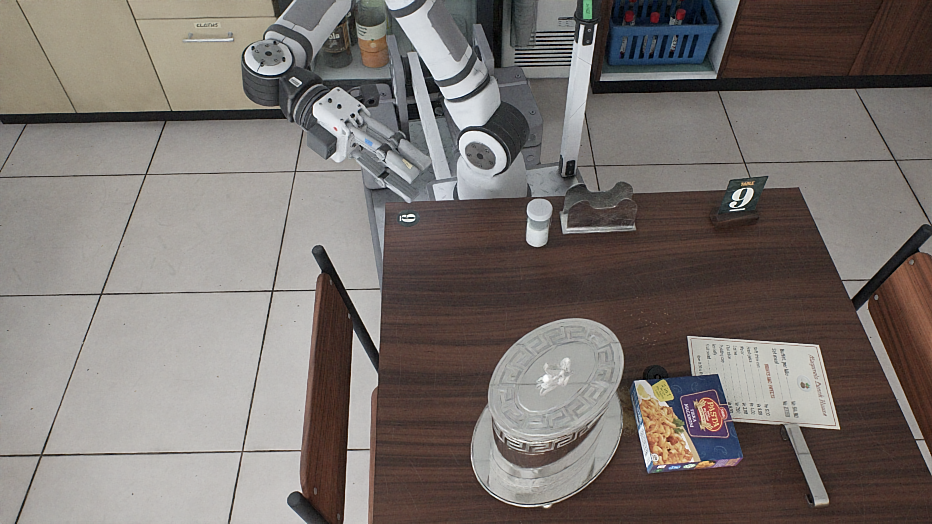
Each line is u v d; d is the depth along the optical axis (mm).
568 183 1644
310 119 963
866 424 1102
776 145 2599
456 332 1217
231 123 2719
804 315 1228
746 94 2781
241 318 2160
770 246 1325
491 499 1038
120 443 1914
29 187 2521
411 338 1211
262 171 2554
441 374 1167
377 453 1084
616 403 1094
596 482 1051
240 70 2479
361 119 957
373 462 1389
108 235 2376
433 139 1825
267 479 1846
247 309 2181
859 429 1097
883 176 2493
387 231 1362
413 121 2340
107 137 2680
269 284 2239
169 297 2213
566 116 1541
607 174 2519
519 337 1209
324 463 1067
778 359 1173
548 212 1266
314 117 960
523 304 1252
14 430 1942
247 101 2580
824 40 2561
